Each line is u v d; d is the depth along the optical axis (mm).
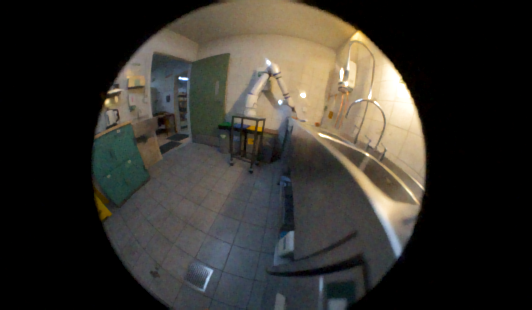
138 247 305
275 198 1204
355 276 52
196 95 1625
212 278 401
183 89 4288
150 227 520
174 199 889
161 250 417
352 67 507
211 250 591
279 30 730
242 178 1432
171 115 2499
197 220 783
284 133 1900
